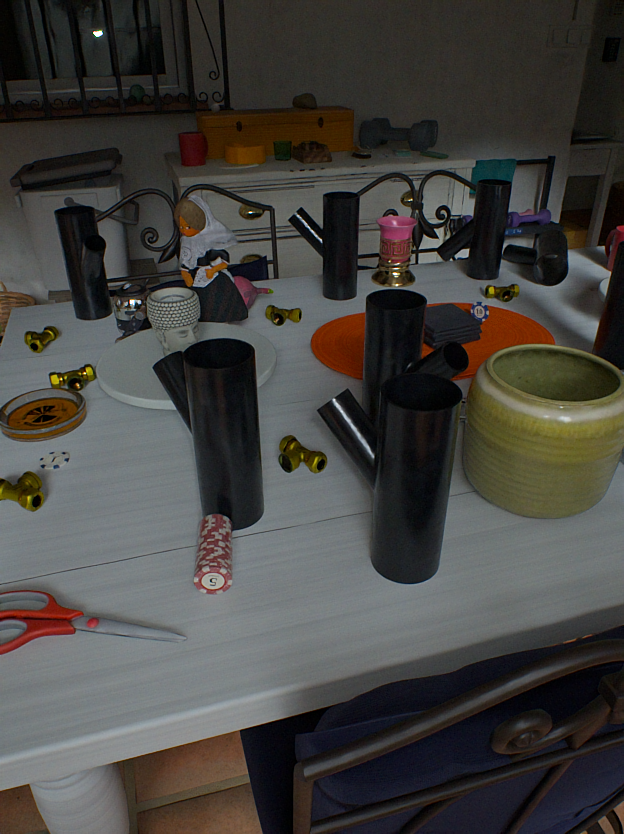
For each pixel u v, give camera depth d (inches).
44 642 23.79
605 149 120.54
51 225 82.03
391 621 24.52
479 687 14.38
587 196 202.29
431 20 97.81
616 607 25.29
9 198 94.22
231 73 94.00
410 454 22.78
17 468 33.37
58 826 31.11
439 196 86.11
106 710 21.37
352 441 25.17
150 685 22.19
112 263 86.39
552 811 25.86
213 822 46.65
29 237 97.76
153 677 22.47
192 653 23.34
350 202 49.28
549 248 55.76
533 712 16.51
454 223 88.96
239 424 26.27
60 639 23.91
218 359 27.57
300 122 86.76
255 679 22.37
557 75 107.72
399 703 19.44
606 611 25.22
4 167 91.96
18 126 89.83
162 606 25.27
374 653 23.26
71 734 20.62
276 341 46.57
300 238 85.48
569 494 27.15
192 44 90.68
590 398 30.68
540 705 19.81
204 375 24.89
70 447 35.01
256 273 59.50
